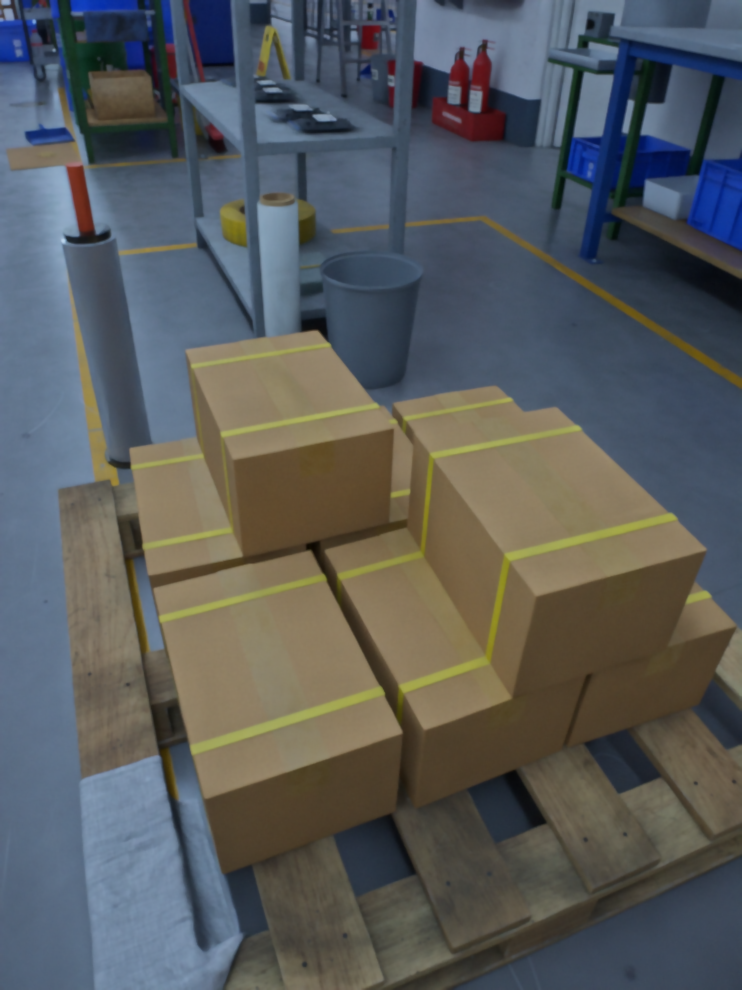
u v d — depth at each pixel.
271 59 7.391
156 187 3.516
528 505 0.854
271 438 0.950
